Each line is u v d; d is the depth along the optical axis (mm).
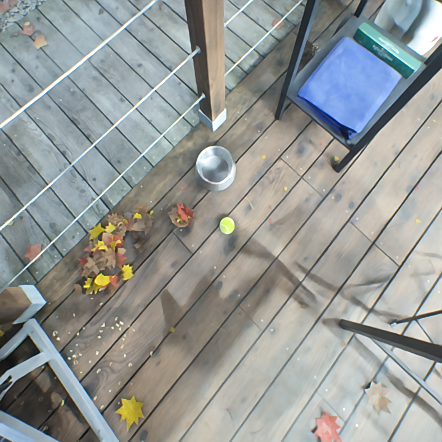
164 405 945
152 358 985
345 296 1034
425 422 926
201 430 925
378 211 1121
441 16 1041
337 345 989
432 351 562
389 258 1071
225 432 922
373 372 965
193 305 1053
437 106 1252
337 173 1169
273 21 1392
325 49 1131
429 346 577
